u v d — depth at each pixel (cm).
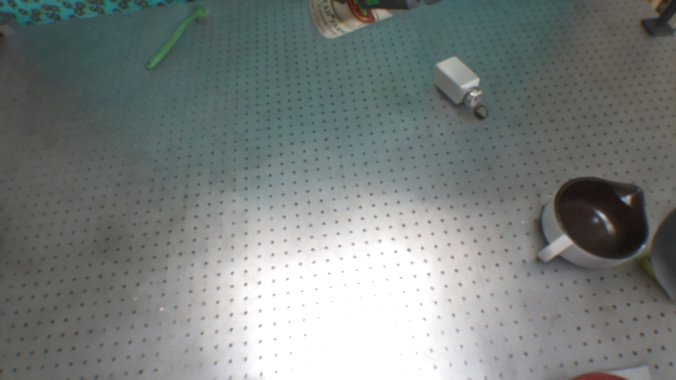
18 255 71.4
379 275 66.6
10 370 61.0
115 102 90.3
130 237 72.3
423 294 64.6
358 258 68.3
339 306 64.3
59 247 71.9
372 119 84.0
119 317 64.8
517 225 70.1
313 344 61.4
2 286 68.4
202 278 67.7
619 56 91.2
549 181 74.4
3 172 81.5
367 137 81.7
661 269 35.0
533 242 68.3
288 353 60.9
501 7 101.5
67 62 98.4
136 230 73.0
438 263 67.2
